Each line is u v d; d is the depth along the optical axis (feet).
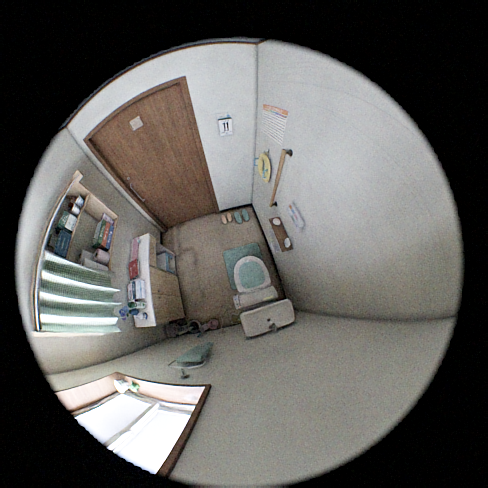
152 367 1.734
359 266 1.488
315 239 2.611
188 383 1.264
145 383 1.081
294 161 2.196
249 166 4.659
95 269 1.591
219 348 2.790
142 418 0.456
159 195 4.779
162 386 1.097
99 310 1.550
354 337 1.144
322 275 2.654
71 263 0.892
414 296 0.452
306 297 3.703
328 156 1.281
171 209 5.962
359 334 1.125
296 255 3.802
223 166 4.383
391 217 0.708
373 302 1.214
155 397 1.006
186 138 2.787
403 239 0.600
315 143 1.351
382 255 0.993
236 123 2.598
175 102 1.313
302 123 1.261
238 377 1.349
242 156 4.081
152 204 5.073
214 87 1.117
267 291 4.427
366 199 1.012
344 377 0.616
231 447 0.232
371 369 0.458
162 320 3.783
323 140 1.153
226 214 7.345
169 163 3.507
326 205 1.899
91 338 1.318
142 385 1.059
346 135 0.716
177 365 1.929
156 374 1.456
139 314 3.017
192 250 6.795
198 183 5.029
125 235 3.801
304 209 2.658
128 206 4.007
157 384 1.101
